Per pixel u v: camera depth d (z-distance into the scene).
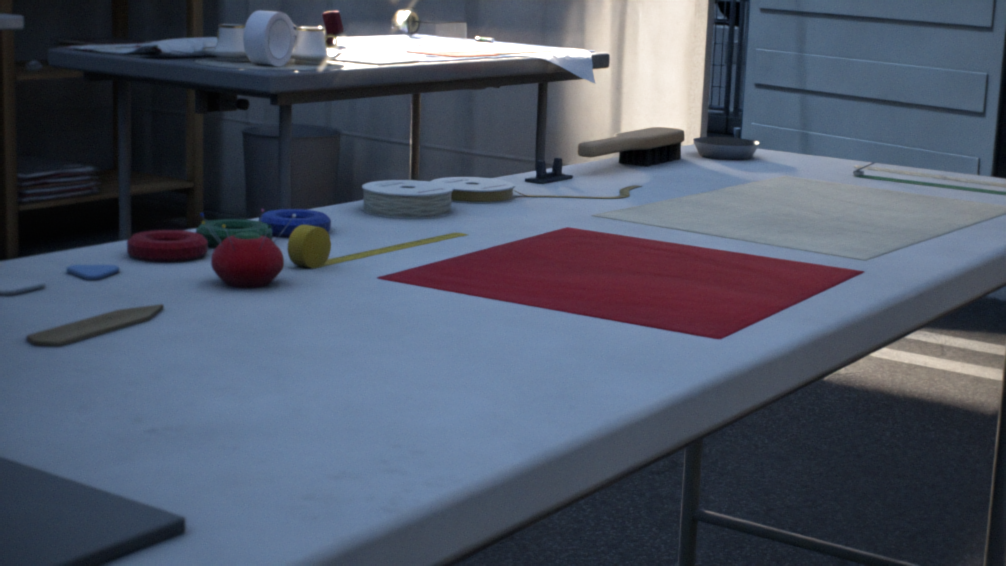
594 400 0.927
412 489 0.763
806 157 2.089
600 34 4.476
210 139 5.376
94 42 4.961
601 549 2.633
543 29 4.579
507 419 0.882
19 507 0.694
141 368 0.948
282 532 0.701
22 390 0.892
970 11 5.105
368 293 1.175
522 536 2.673
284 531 0.702
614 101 4.482
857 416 3.468
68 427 0.831
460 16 4.739
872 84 5.425
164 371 0.944
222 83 2.991
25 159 4.983
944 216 1.656
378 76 3.186
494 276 1.253
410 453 0.816
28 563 0.634
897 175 1.958
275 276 1.181
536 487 0.827
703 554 2.633
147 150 5.552
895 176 1.948
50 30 5.274
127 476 0.762
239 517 0.716
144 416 0.856
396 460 0.804
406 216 1.492
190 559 0.666
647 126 4.436
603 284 1.243
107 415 0.855
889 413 3.503
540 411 0.900
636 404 0.924
